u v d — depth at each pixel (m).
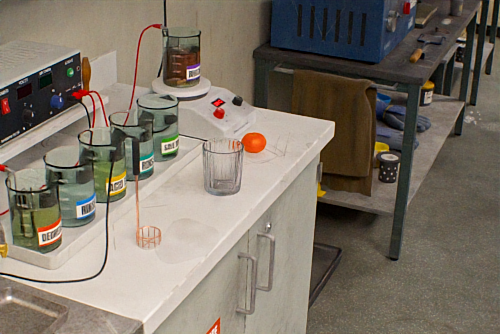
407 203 3.099
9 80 1.429
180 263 1.311
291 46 2.969
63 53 1.585
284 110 3.484
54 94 1.561
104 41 2.064
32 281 1.240
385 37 2.876
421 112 4.030
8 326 1.126
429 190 3.673
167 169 1.569
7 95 1.423
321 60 2.916
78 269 1.281
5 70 1.480
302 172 1.847
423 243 3.223
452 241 3.242
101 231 1.382
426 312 2.776
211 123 1.739
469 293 2.890
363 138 2.852
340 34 2.874
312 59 2.924
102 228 1.383
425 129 3.785
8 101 1.426
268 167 1.663
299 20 2.917
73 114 1.627
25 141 1.494
